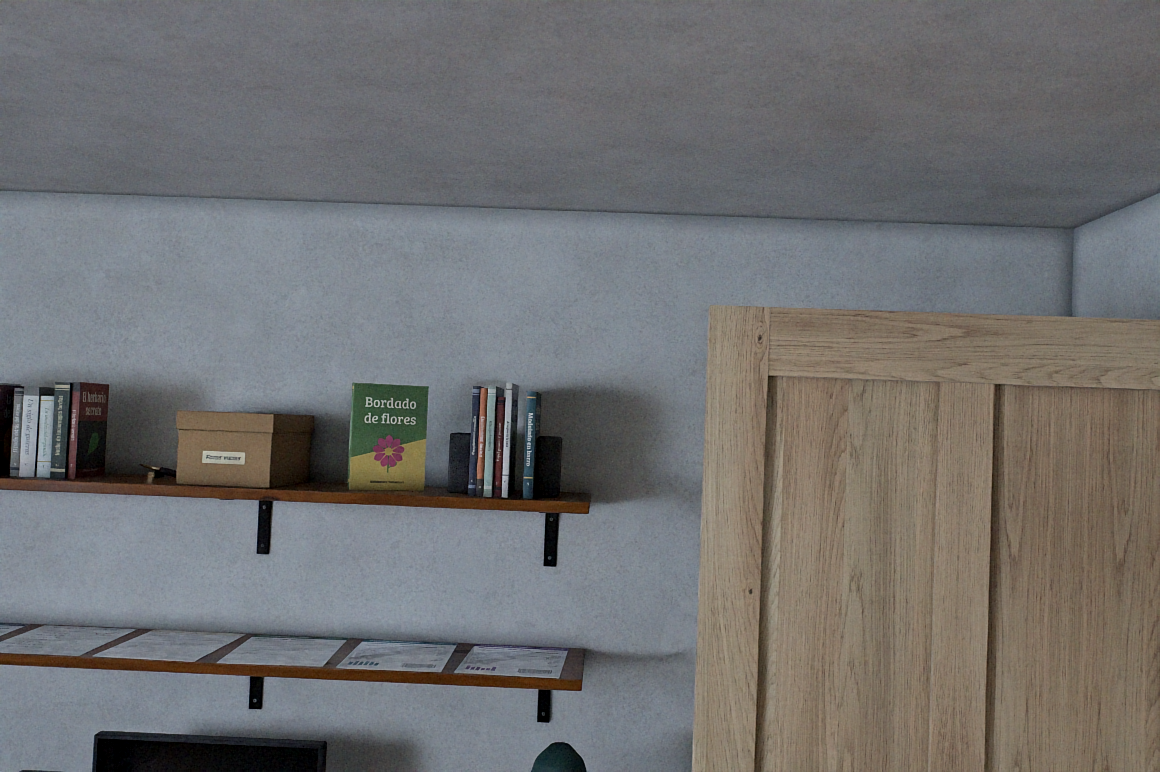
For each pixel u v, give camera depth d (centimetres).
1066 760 176.9
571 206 239.0
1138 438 177.9
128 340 245.3
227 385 244.5
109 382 245.1
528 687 211.1
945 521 178.0
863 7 121.5
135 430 244.6
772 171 199.6
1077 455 178.4
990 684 178.0
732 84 150.3
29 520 244.5
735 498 180.0
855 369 179.6
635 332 242.9
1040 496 178.5
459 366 243.5
